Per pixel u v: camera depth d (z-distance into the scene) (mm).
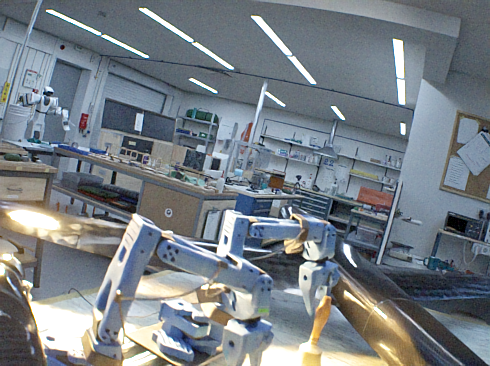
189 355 640
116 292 413
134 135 7006
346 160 8880
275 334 932
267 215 5610
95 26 4718
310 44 3825
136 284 428
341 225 8912
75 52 6208
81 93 6807
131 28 4579
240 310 540
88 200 3598
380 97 5304
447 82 3339
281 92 6991
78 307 756
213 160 5559
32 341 215
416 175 3425
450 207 3344
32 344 212
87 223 903
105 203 3596
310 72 4996
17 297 244
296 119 9178
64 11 4113
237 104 9560
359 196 8708
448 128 3344
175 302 699
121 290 416
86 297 817
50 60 5720
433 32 2331
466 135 3288
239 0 2680
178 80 8355
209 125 9754
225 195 3624
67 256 3346
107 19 4291
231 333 522
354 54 3767
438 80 3299
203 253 479
